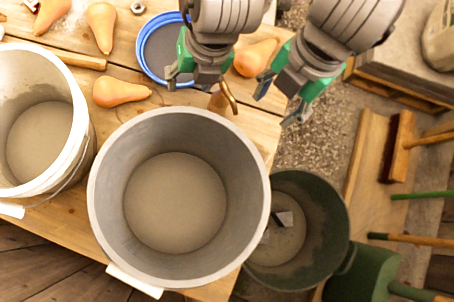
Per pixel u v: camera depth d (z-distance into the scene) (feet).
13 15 2.894
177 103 2.475
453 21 3.216
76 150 1.835
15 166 2.572
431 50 3.597
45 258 2.754
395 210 4.178
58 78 2.113
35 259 2.596
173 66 1.803
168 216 2.301
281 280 3.801
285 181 4.180
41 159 2.547
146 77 2.558
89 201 1.643
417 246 4.052
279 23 5.117
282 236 4.476
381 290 2.980
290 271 4.034
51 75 2.137
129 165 2.186
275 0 3.841
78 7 2.789
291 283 3.656
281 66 1.373
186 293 2.188
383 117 4.476
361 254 3.541
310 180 3.852
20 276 2.051
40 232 2.452
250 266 4.057
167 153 2.393
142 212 2.338
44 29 2.724
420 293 2.614
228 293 2.138
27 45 1.888
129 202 2.368
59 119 2.588
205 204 2.274
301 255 4.240
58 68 1.850
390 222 4.160
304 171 3.715
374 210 4.243
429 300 2.508
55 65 1.861
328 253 3.717
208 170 2.318
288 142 4.729
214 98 2.166
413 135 4.330
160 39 2.589
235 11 1.213
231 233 1.864
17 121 2.647
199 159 2.345
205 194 2.288
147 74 2.459
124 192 2.371
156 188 2.356
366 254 3.436
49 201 2.489
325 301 4.073
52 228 2.443
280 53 1.335
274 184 4.357
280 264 4.393
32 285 1.978
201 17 1.247
